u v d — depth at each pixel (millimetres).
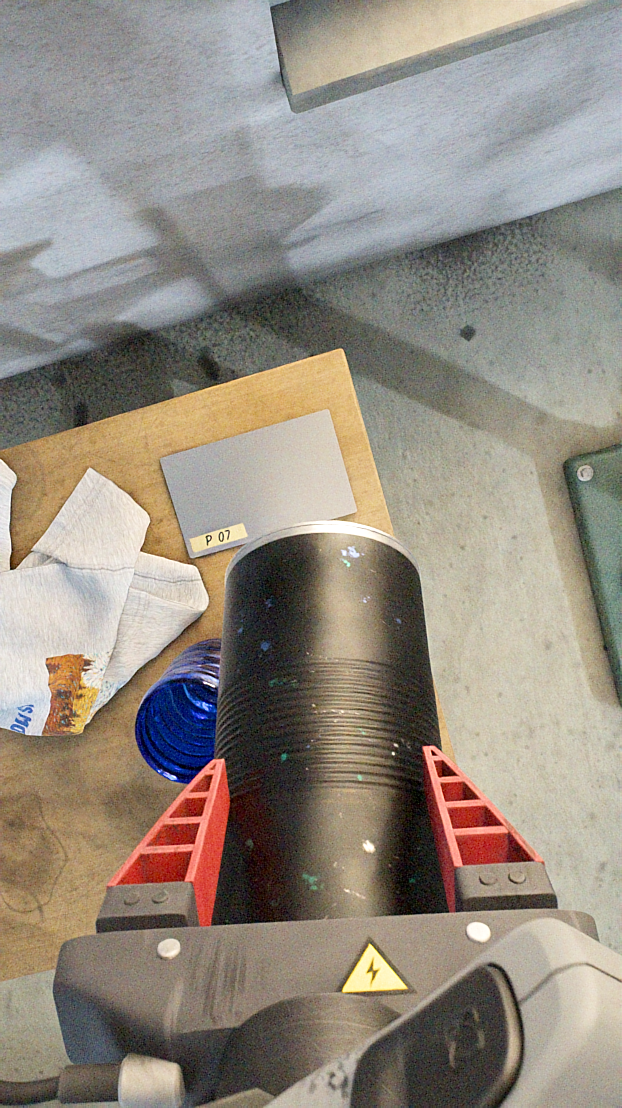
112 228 831
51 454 648
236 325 1405
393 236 1221
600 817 1506
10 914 711
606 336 1376
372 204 1018
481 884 204
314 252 1179
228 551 652
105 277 998
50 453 648
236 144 709
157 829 241
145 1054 174
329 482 637
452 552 1445
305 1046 152
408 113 752
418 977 175
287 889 253
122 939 193
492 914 191
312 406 632
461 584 1453
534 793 1506
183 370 1421
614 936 1541
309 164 811
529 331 1381
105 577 630
